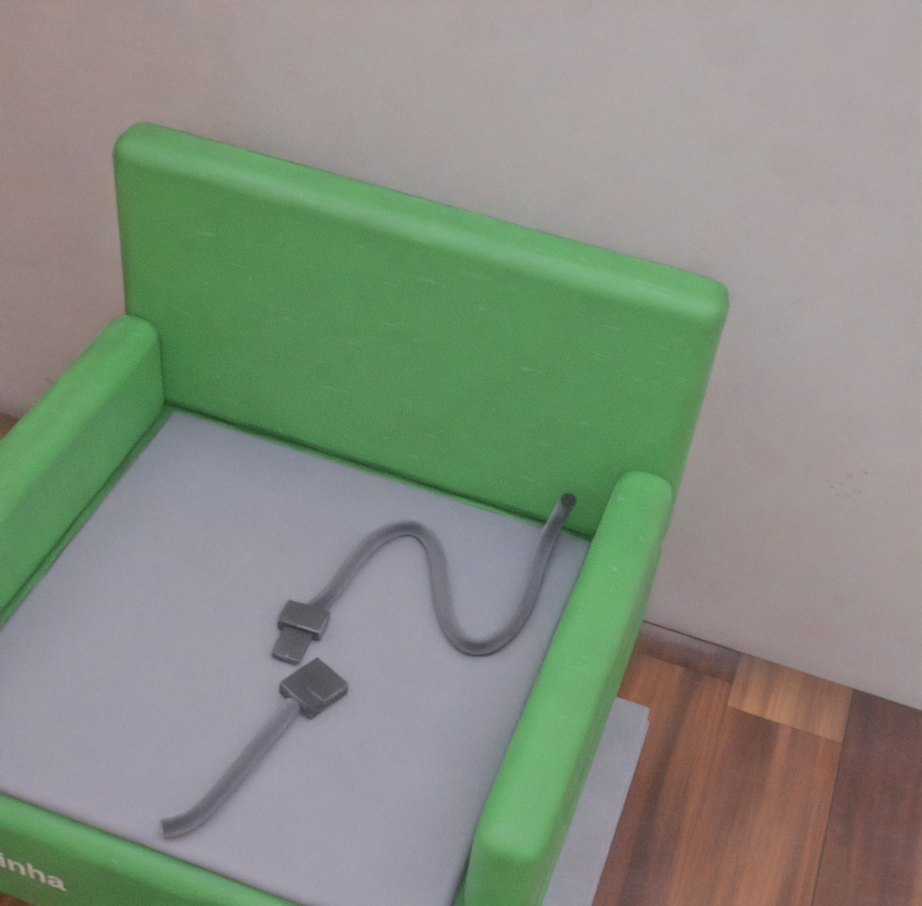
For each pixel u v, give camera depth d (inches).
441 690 29.16
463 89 30.08
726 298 28.55
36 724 27.63
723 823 34.19
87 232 36.25
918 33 26.22
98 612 29.76
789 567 35.60
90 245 36.51
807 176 28.75
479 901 25.18
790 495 34.13
